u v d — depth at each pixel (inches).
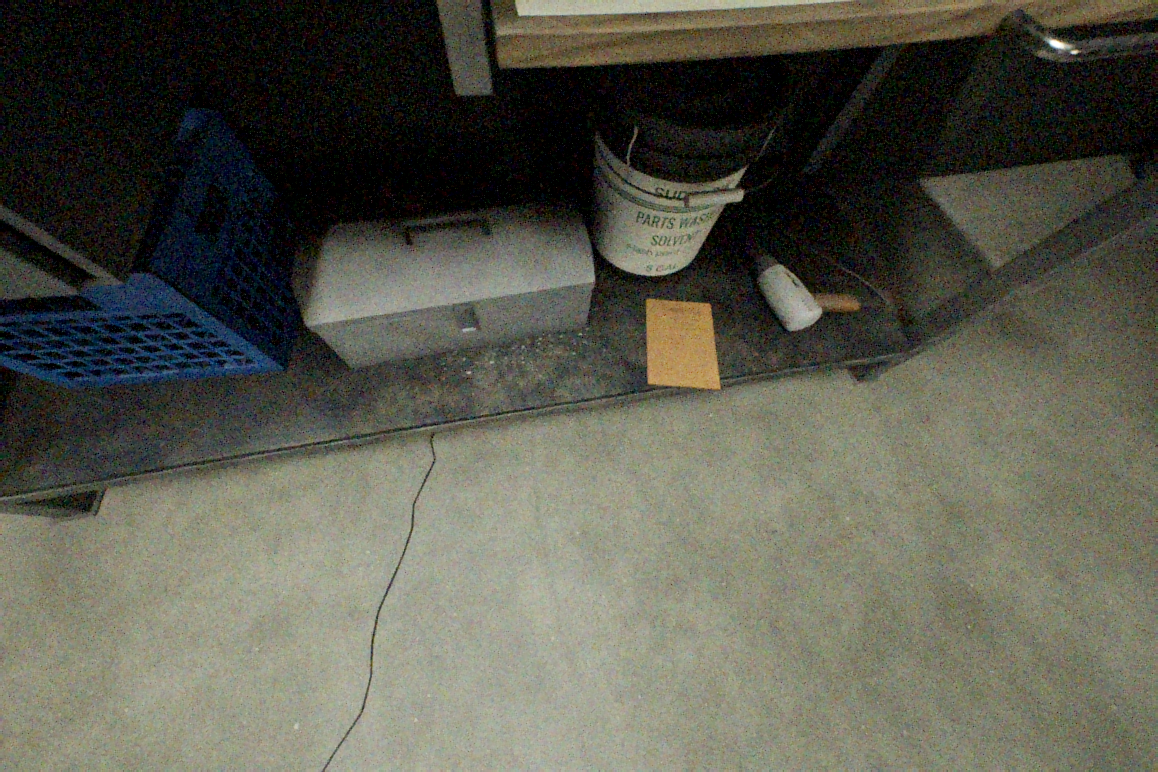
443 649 28.53
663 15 9.35
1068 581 33.54
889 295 37.13
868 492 35.56
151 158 15.93
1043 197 54.71
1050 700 29.93
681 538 32.76
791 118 42.56
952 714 29.08
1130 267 49.71
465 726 26.85
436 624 29.14
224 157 26.18
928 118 46.43
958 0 10.30
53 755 25.54
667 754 26.92
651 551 32.16
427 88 33.35
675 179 25.68
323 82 31.83
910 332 34.63
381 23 29.35
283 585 29.70
